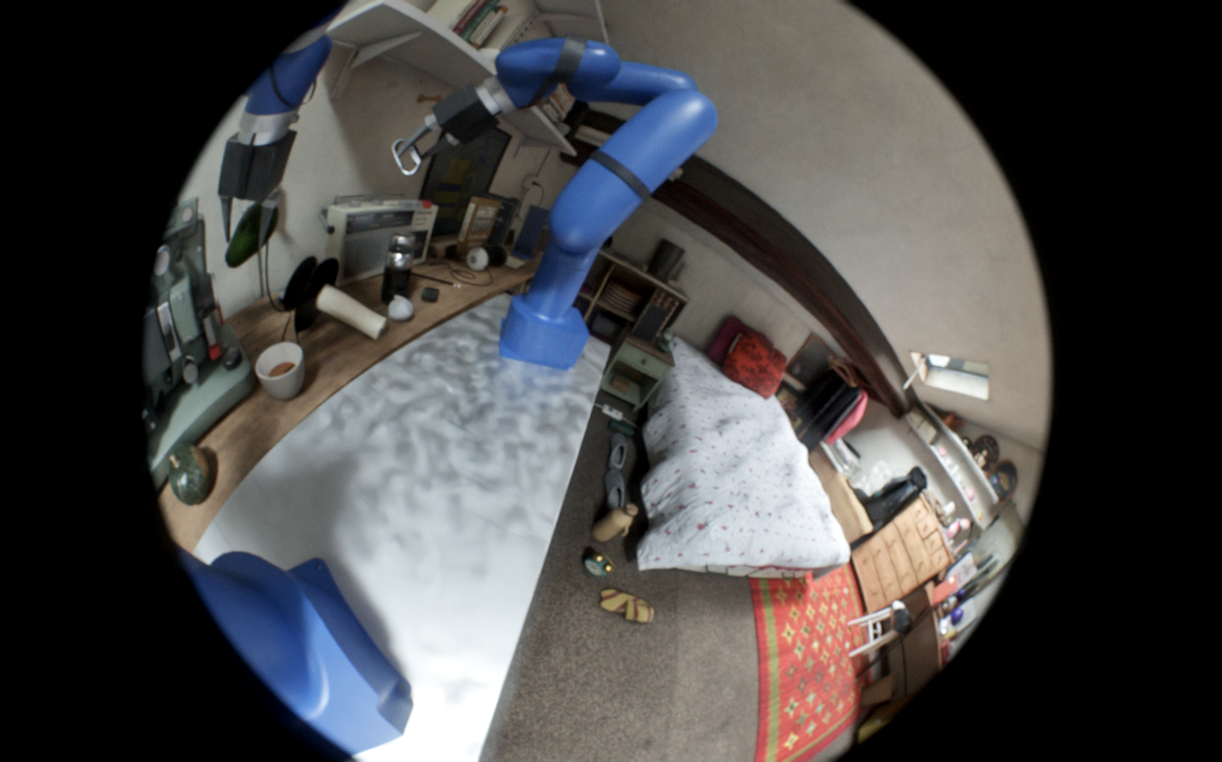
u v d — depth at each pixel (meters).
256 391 0.157
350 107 0.174
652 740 0.279
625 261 1.854
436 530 0.186
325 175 0.246
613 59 0.174
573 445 0.350
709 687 0.504
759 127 0.660
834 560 0.879
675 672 0.565
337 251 0.330
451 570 0.165
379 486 0.184
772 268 1.421
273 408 0.168
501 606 0.160
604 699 0.431
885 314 1.120
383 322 0.339
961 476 0.707
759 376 2.025
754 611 0.878
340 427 0.197
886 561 1.021
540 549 0.220
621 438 1.491
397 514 0.176
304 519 0.113
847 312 1.304
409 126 0.357
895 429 1.795
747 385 2.085
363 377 0.256
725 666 0.599
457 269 0.694
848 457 1.951
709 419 1.407
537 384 0.414
